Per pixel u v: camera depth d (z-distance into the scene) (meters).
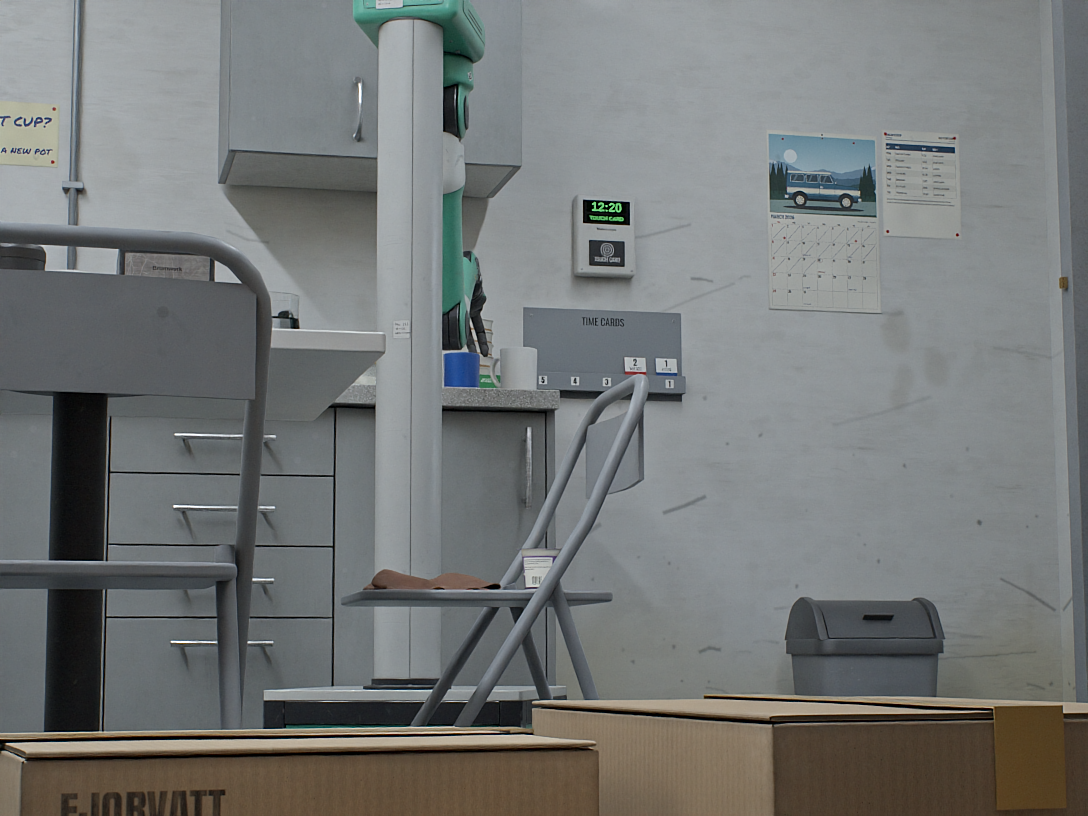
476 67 4.490
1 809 1.227
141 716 3.896
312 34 4.411
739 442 4.893
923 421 5.013
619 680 4.750
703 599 4.823
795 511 4.905
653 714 1.377
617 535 4.792
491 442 4.126
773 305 4.954
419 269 3.573
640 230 4.900
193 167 4.662
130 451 3.953
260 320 2.056
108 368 1.978
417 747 1.222
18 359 1.956
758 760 1.148
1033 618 5.017
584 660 2.906
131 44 4.663
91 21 4.648
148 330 1.997
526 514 4.125
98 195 4.603
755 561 4.865
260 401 2.082
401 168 3.593
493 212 4.818
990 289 5.101
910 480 4.986
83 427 2.564
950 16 5.169
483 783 1.234
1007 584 5.012
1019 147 5.169
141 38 4.671
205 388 2.014
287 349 2.321
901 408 5.004
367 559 4.037
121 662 3.900
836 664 4.546
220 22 4.719
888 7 5.131
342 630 4.007
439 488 3.562
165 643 3.924
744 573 4.855
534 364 4.187
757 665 4.834
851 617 4.606
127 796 1.158
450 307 3.895
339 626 4.007
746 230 4.965
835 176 5.036
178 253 4.204
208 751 1.177
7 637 3.856
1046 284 5.139
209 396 2.014
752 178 4.986
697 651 4.803
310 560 4.010
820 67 5.066
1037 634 5.015
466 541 4.088
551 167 4.866
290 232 4.697
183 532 3.958
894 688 4.573
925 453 5.004
